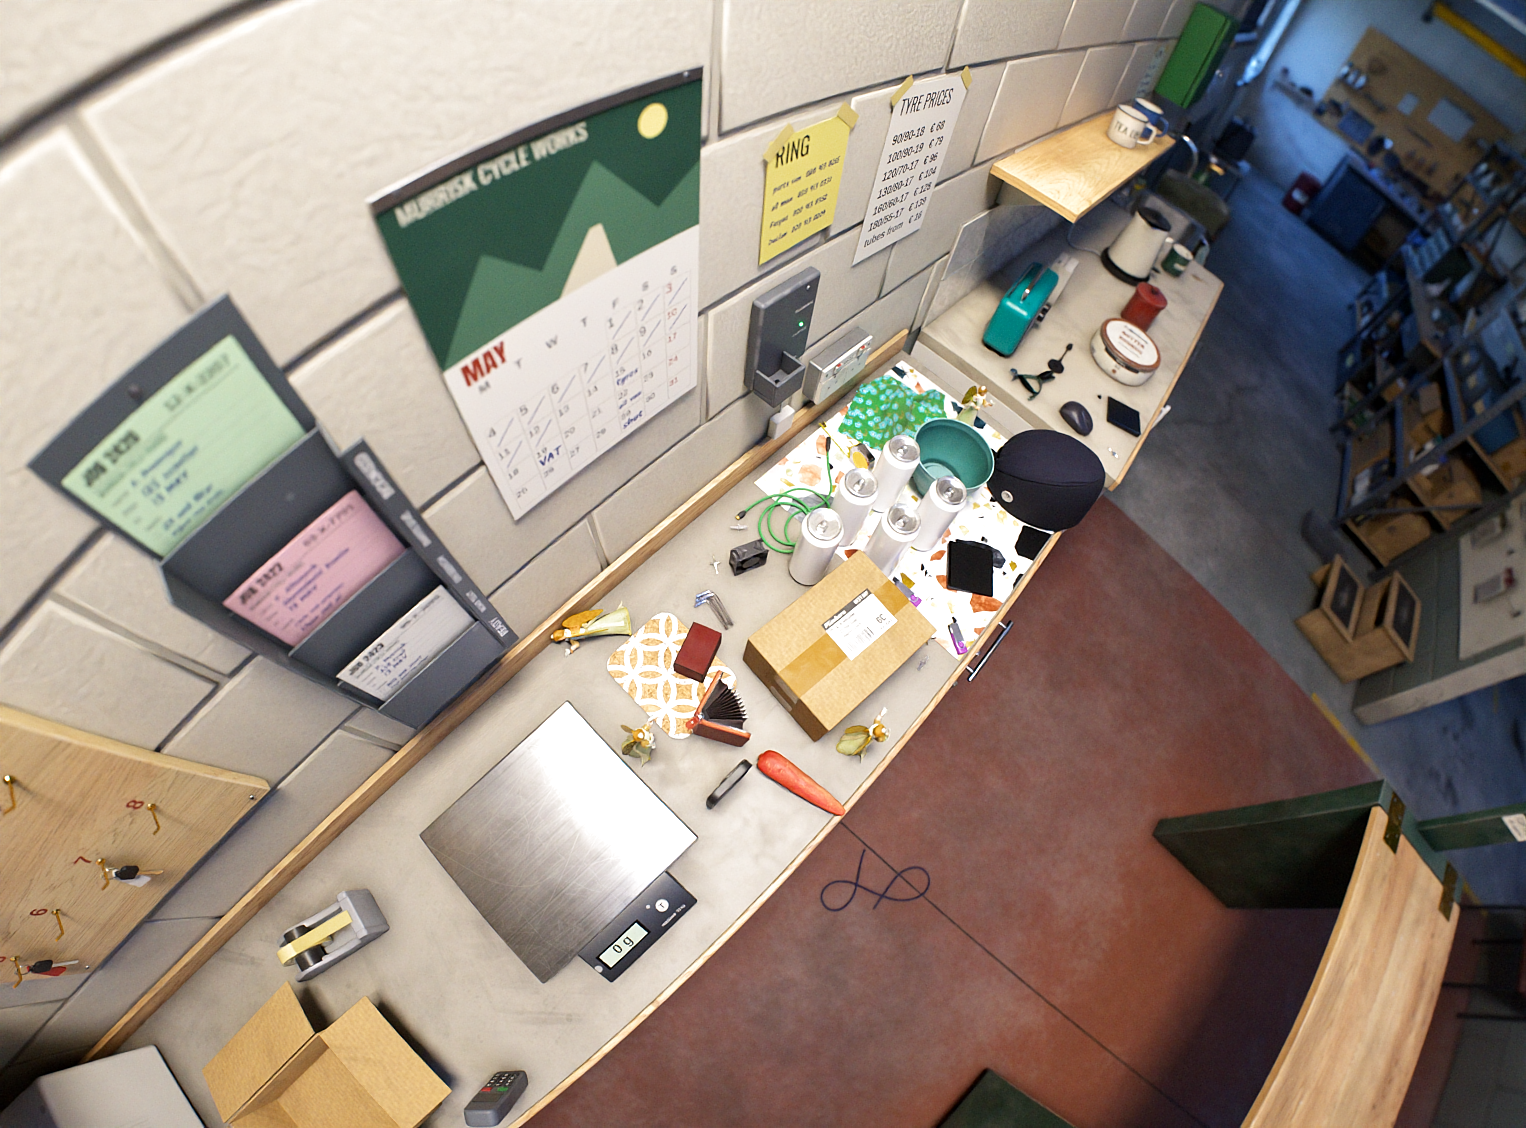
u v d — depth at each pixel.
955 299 1.381
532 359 0.524
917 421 1.216
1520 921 1.279
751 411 0.992
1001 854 1.679
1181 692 1.943
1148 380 1.370
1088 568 2.145
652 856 0.798
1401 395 2.187
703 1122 1.291
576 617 0.945
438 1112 0.626
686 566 1.044
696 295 0.643
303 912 0.733
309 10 0.191
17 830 0.279
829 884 1.620
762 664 0.897
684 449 0.905
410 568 0.543
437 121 0.300
